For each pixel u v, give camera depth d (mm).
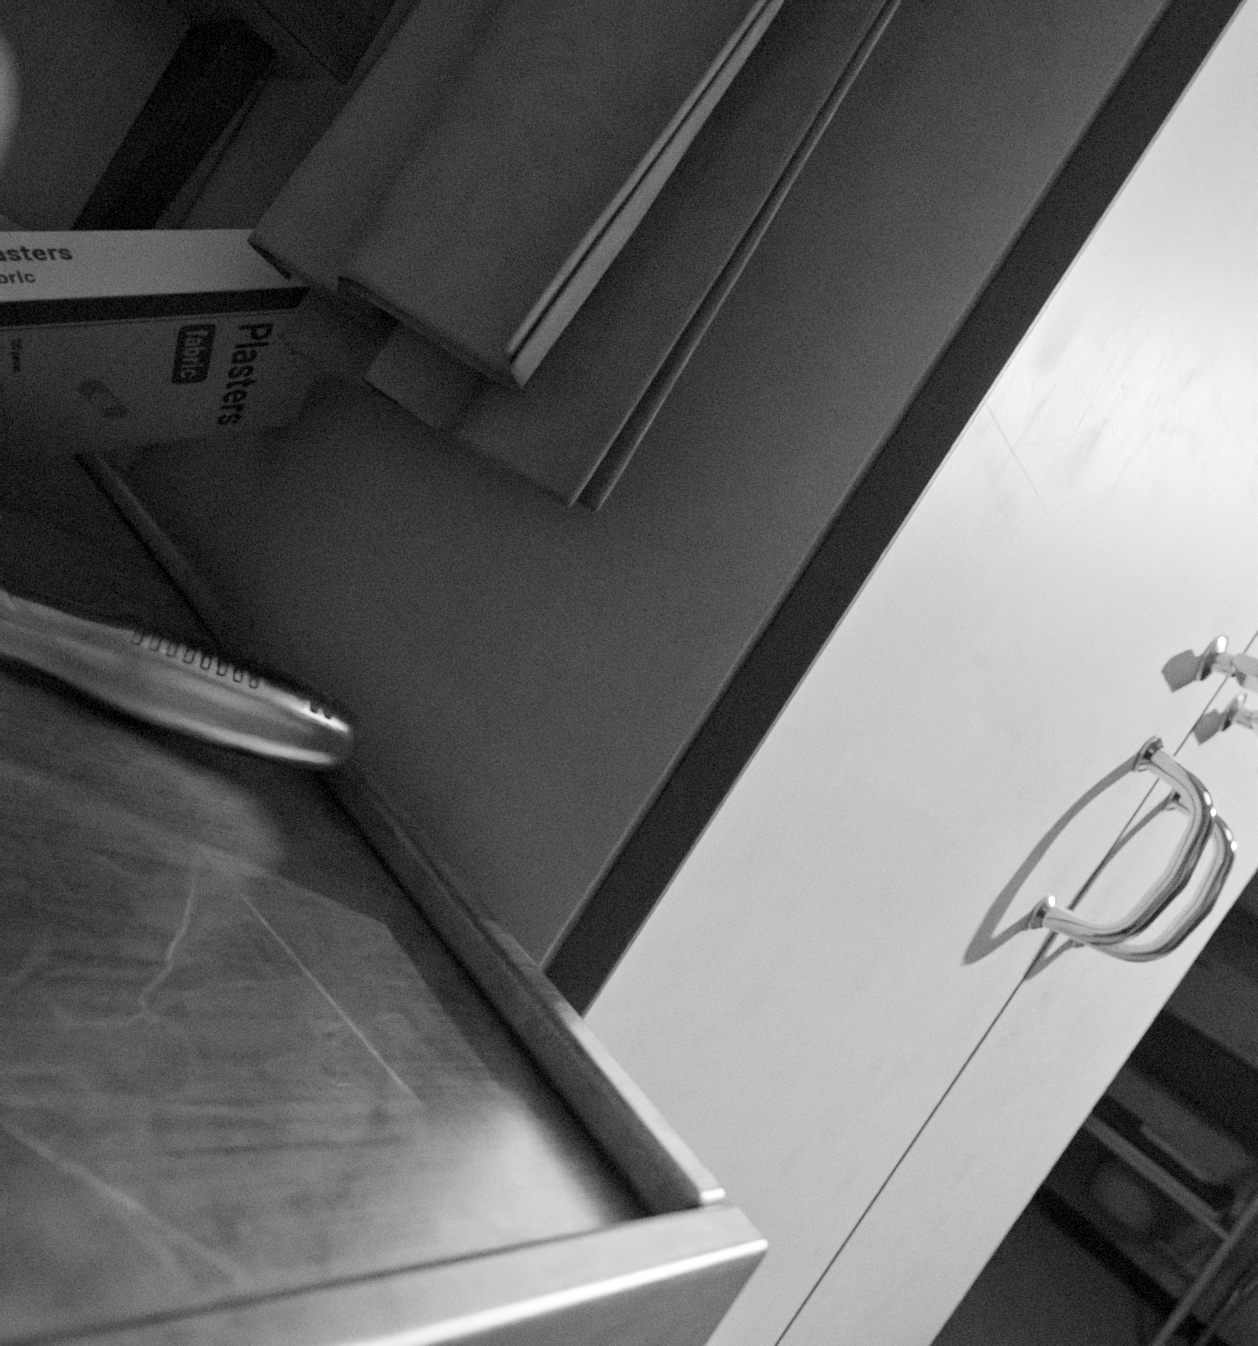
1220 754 559
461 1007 217
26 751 208
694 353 316
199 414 432
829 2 260
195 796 237
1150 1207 2750
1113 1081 3241
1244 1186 2942
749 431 288
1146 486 331
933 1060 469
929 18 304
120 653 242
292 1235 130
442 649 342
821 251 296
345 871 247
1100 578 340
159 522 459
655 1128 191
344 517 417
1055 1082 675
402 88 328
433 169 267
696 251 260
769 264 309
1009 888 427
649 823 262
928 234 273
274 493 466
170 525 530
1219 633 456
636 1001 267
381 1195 147
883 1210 534
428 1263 123
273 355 416
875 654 266
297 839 248
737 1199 384
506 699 312
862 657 263
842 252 291
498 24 278
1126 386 290
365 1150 154
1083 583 333
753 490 279
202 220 572
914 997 411
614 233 236
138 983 159
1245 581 446
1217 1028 3120
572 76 259
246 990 175
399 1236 141
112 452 596
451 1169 162
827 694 260
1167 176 253
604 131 259
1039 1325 2395
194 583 401
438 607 352
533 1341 129
